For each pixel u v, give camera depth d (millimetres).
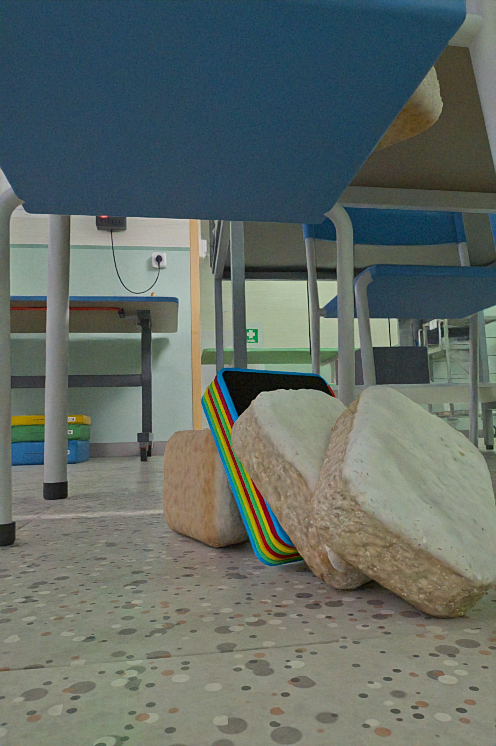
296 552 401
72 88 363
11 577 400
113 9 296
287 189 526
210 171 485
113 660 246
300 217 596
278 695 208
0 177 2946
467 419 5151
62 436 931
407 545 272
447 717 188
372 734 179
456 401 2221
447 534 274
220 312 2302
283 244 2015
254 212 579
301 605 317
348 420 356
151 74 351
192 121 406
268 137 432
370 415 339
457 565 269
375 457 297
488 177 1059
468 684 212
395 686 212
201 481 500
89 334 2913
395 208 1105
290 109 395
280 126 417
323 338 7594
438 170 1025
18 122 399
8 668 239
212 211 573
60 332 949
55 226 969
